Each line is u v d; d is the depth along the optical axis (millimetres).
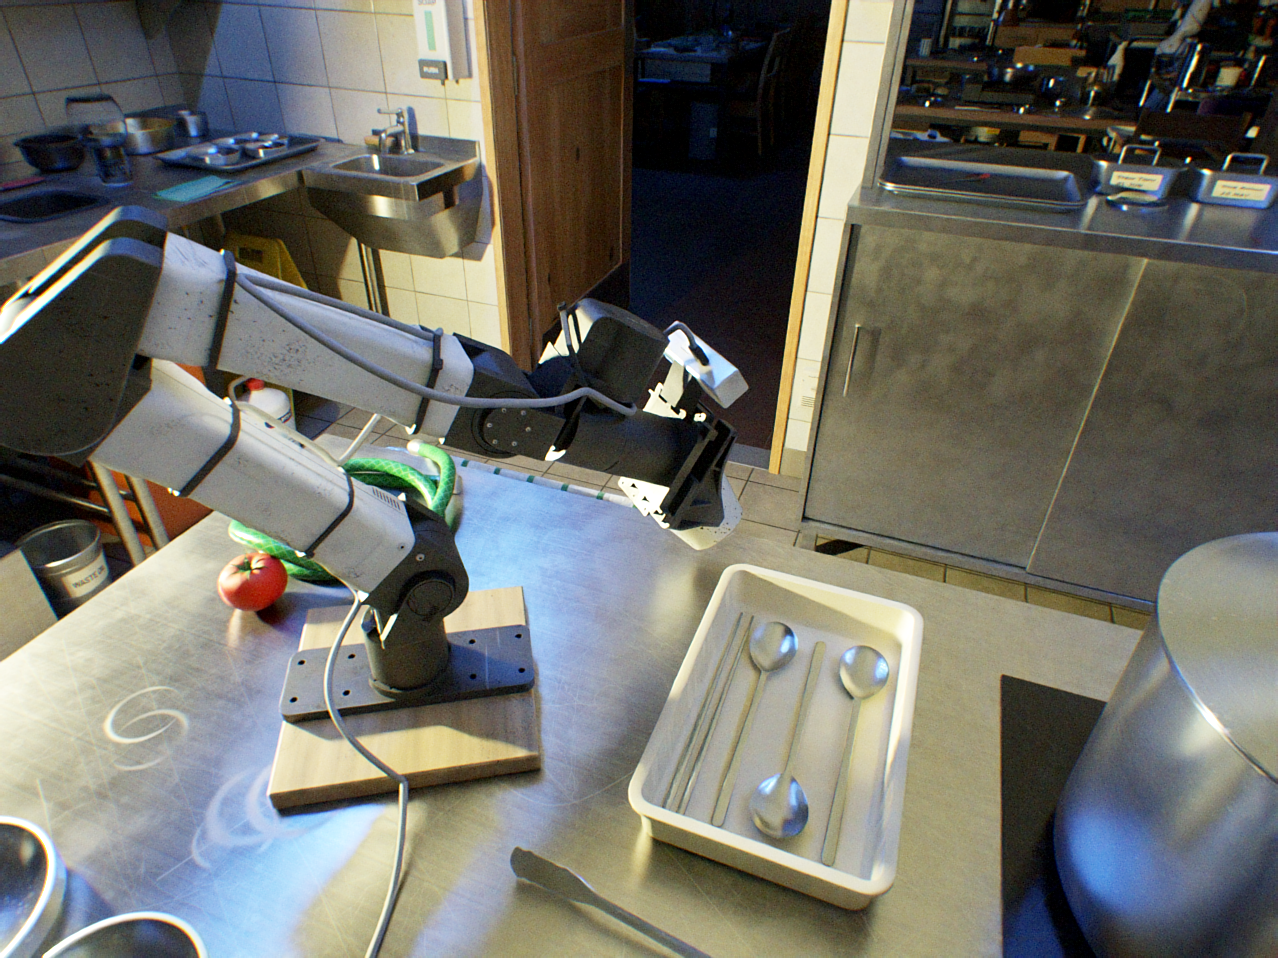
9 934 507
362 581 563
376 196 2126
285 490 513
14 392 403
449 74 2124
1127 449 1676
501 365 550
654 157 6146
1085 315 1587
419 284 2635
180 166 2159
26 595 1754
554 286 2834
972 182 1741
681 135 6860
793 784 603
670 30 8157
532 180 2496
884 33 1809
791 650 715
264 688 680
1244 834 387
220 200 1959
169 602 765
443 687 649
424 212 2125
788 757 621
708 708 668
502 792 602
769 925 525
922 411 1811
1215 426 1592
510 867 554
